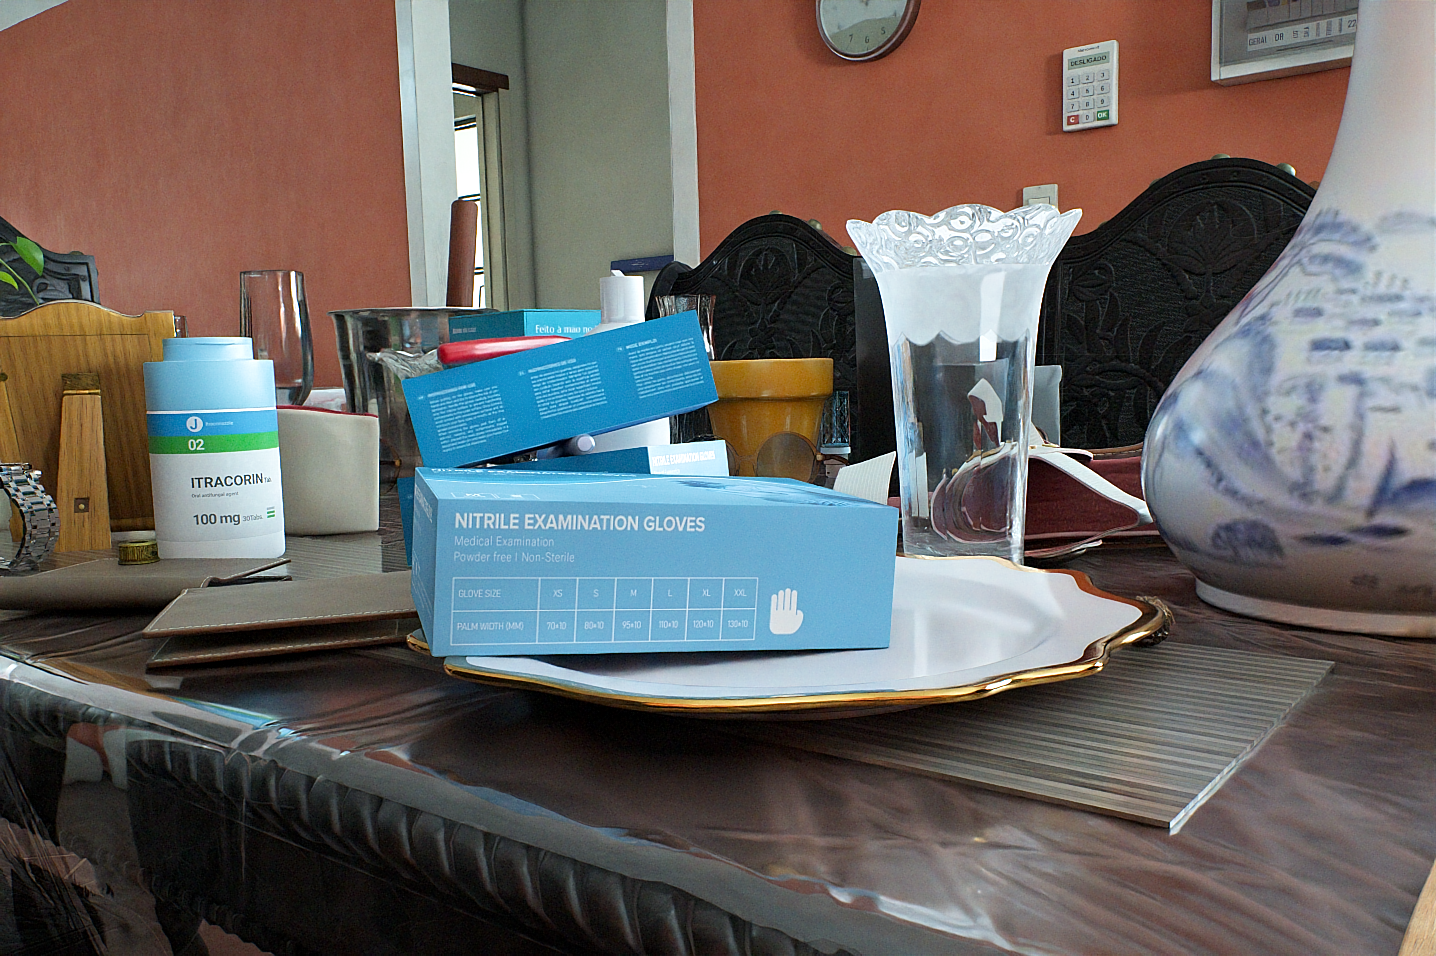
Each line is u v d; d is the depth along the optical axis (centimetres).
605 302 92.5
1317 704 41.7
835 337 172.6
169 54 464.4
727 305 185.0
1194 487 54.5
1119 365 147.6
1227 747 36.8
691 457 73.4
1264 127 224.0
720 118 302.3
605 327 91.9
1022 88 252.3
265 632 55.0
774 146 292.9
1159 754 36.3
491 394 69.3
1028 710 41.2
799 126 287.8
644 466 68.0
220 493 76.9
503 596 42.1
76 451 88.3
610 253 505.5
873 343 119.7
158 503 77.6
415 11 372.3
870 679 42.5
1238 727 38.7
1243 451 52.1
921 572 58.2
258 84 428.8
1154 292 145.1
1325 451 49.5
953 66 261.6
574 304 521.7
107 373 89.5
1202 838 30.4
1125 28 238.0
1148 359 145.4
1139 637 42.7
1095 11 241.4
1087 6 242.3
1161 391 144.3
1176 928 25.7
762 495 48.6
